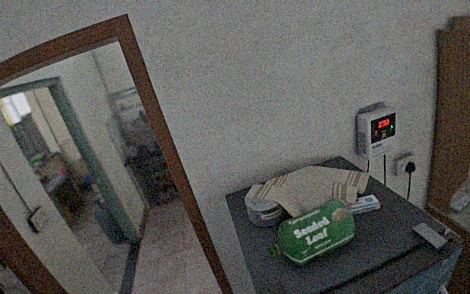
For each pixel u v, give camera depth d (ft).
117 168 9.709
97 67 10.711
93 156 8.220
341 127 3.579
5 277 3.310
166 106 2.950
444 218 4.253
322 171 3.244
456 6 3.265
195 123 3.100
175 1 2.565
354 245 2.068
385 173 3.906
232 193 3.320
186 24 2.674
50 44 2.421
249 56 2.944
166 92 2.893
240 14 2.752
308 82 3.220
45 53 2.439
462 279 3.876
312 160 3.678
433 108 3.855
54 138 14.559
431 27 3.307
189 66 2.843
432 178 4.345
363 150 3.622
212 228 3.741
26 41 2.355
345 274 1.842
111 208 8.963
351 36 3.113
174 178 3.293
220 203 3.608
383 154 3.590
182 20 2.650
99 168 8.401
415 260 1.750
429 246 1.813
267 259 2.192
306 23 2.938
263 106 3.209
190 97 2.972
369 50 3.236
